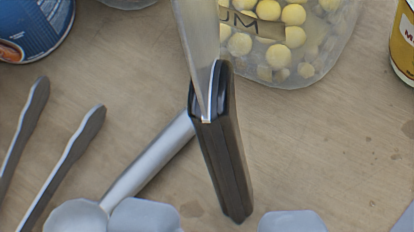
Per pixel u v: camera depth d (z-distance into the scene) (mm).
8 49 428
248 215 372
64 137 421
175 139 404
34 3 409
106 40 464
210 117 275
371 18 473
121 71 450
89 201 378
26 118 408
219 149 300
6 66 451
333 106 435
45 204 386
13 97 437
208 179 407
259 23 362
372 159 414
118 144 419
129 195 383
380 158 414
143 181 389
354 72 449
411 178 406
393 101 437
